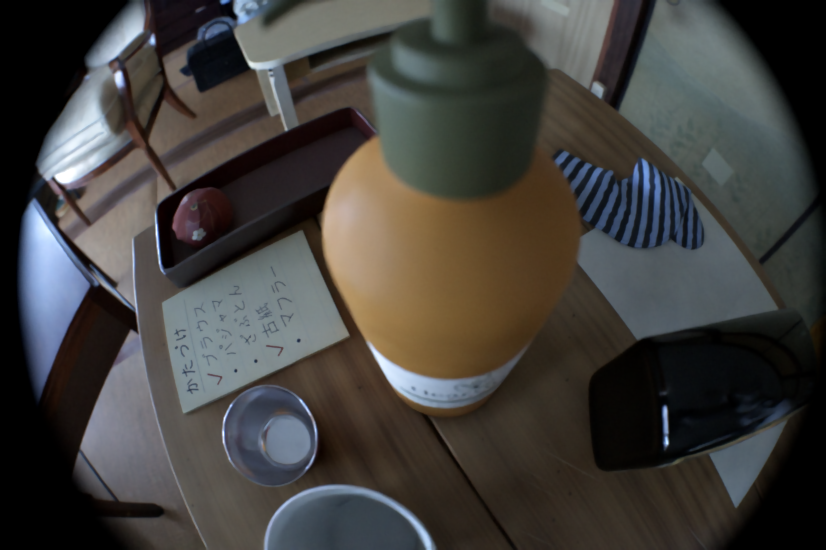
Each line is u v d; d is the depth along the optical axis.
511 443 0.219
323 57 0.986
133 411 0.842
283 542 0.126
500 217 0.082
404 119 0.062
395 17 0.940
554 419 0.225
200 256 0.257
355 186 0.093
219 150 1.401
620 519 0.185
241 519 0.187
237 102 1.596
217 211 0.273
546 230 0.086
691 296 0.268
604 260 0.285
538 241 0.085
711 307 0.262
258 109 1.544
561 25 1.132
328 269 0.281
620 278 0.277
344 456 0.214
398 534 0.185
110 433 0.791
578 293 0.271
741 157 0.783
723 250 0.293
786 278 0.737
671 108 0.960
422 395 0.165
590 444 0.215
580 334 0.255
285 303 0.263
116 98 0.835
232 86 1.700
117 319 0.497
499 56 0.054
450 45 0.056
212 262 0.271
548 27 1.196
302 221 0.300
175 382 0.229
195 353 0.241
